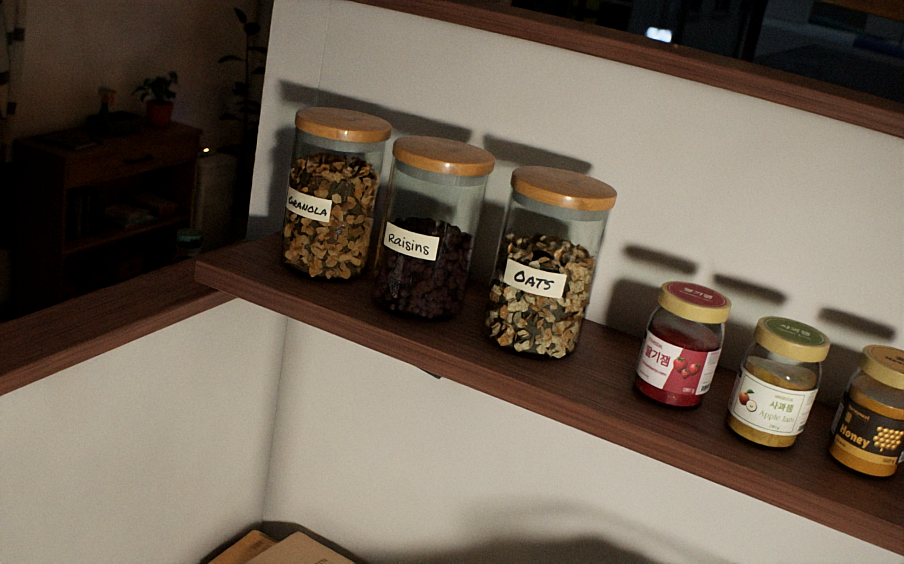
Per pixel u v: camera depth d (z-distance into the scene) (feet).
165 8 14.903
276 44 4.046
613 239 3.564
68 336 3.338
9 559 3.360
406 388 4.207
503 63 3.582
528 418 3.952
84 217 13.947
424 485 4.303
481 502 4.179
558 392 3.105
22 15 12.175
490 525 4.189
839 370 3.276
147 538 4.054
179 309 3.703
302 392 4.499
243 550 4.523
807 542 3.499
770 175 3.216
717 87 3.222
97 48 14.022
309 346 4.404
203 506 4.348
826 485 2.801
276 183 4.245
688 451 2.909
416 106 3.810
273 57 4.071
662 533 3.792
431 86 3.753
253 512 4.757
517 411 3.968
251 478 4.629
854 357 3.237
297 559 4.422
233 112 17.236
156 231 16.041
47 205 13.323
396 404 4.257
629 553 3.890
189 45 15.666
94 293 3.681
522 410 3.956
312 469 4.600
